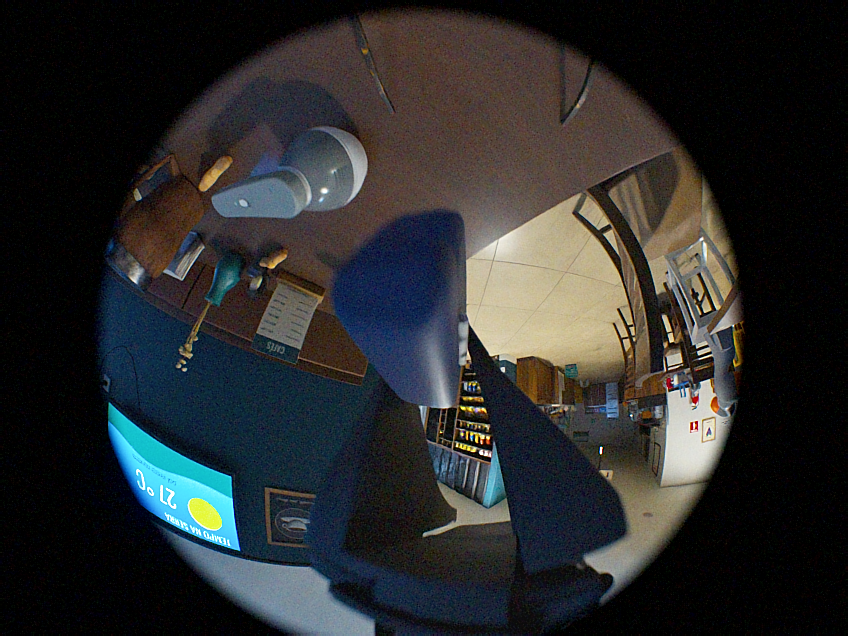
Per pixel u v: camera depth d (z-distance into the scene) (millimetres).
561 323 1614
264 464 506
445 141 94
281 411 642
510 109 55
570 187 95
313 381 773
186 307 357
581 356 2425
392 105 64
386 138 95
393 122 81
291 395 692
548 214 657
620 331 1392
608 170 59
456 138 90
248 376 584
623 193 168
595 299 1102
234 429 472
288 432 632
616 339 1589
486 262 1118
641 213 171
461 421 3181
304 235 210
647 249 239
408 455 61
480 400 3042
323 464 677
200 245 177
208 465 289
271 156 90
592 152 55
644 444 1719
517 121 62
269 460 529
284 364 670
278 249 237
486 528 54
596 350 2065
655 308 123
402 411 69
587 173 74
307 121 68
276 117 52
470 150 98
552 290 1194
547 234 771
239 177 98
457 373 52
